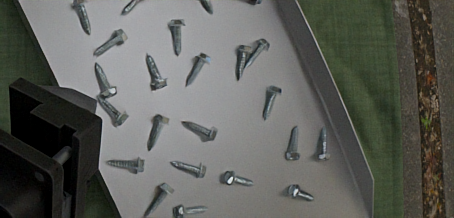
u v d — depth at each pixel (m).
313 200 0.348
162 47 0.368
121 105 0.360
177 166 0.349
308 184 0.353
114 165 0.348
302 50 0.369
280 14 0.376
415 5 0.385
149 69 0.365
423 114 0.368
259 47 0.364
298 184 0.346
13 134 0.272
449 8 0.386
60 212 0.239
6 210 0.220
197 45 0.369
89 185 0.323
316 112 0.363
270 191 0.351
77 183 0.241
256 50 0.364
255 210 0.348
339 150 0.358
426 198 0.355
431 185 0.357
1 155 0.239
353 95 0.368
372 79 0.371
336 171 0.355
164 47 0.368
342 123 0.349
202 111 0.361
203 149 0.356
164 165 0.353
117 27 0.370
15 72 0.363
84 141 0.231
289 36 0.373
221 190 0.351
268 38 0.372
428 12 0.385
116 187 0.349
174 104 0.361
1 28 0.368
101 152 0.353
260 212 0.348
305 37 0.359
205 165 0.348
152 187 0.350
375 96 0.368
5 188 0.229
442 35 0.381
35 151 0.232
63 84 0.361
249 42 0.371
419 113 0.368
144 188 0.350
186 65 0.366
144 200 0.348
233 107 0.362
